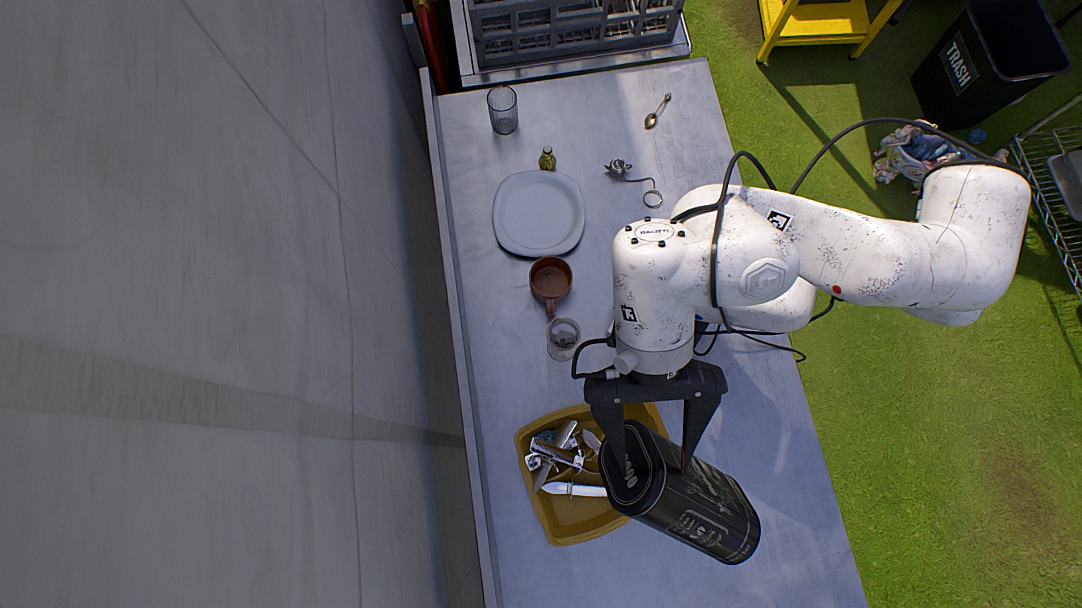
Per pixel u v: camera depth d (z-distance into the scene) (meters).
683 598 0.998
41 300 0.253
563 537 0.992
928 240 0.500
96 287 0.286
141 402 0.308
